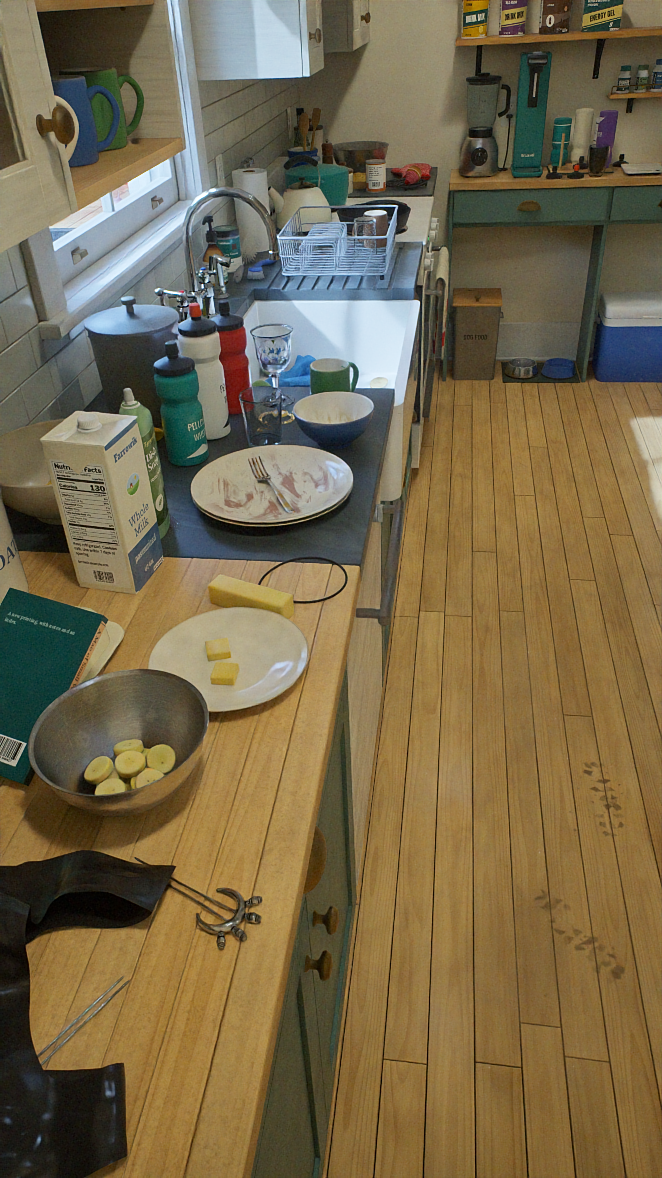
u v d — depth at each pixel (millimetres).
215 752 933
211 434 1589
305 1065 1121
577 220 3674
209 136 2517
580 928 1734
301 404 1569
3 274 1414
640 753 2117
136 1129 629
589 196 3615
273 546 1280
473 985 1656
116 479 1093
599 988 1639
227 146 2711
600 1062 1522
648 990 1625
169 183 2354
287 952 743
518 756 2123
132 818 862
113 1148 607
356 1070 1525
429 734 2197
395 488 1907
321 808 1119
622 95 3613
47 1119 629
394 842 1923
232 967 726
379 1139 1435
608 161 3647
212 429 1583
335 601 1157
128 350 1550
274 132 3367
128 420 1117
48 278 1545
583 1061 1525
